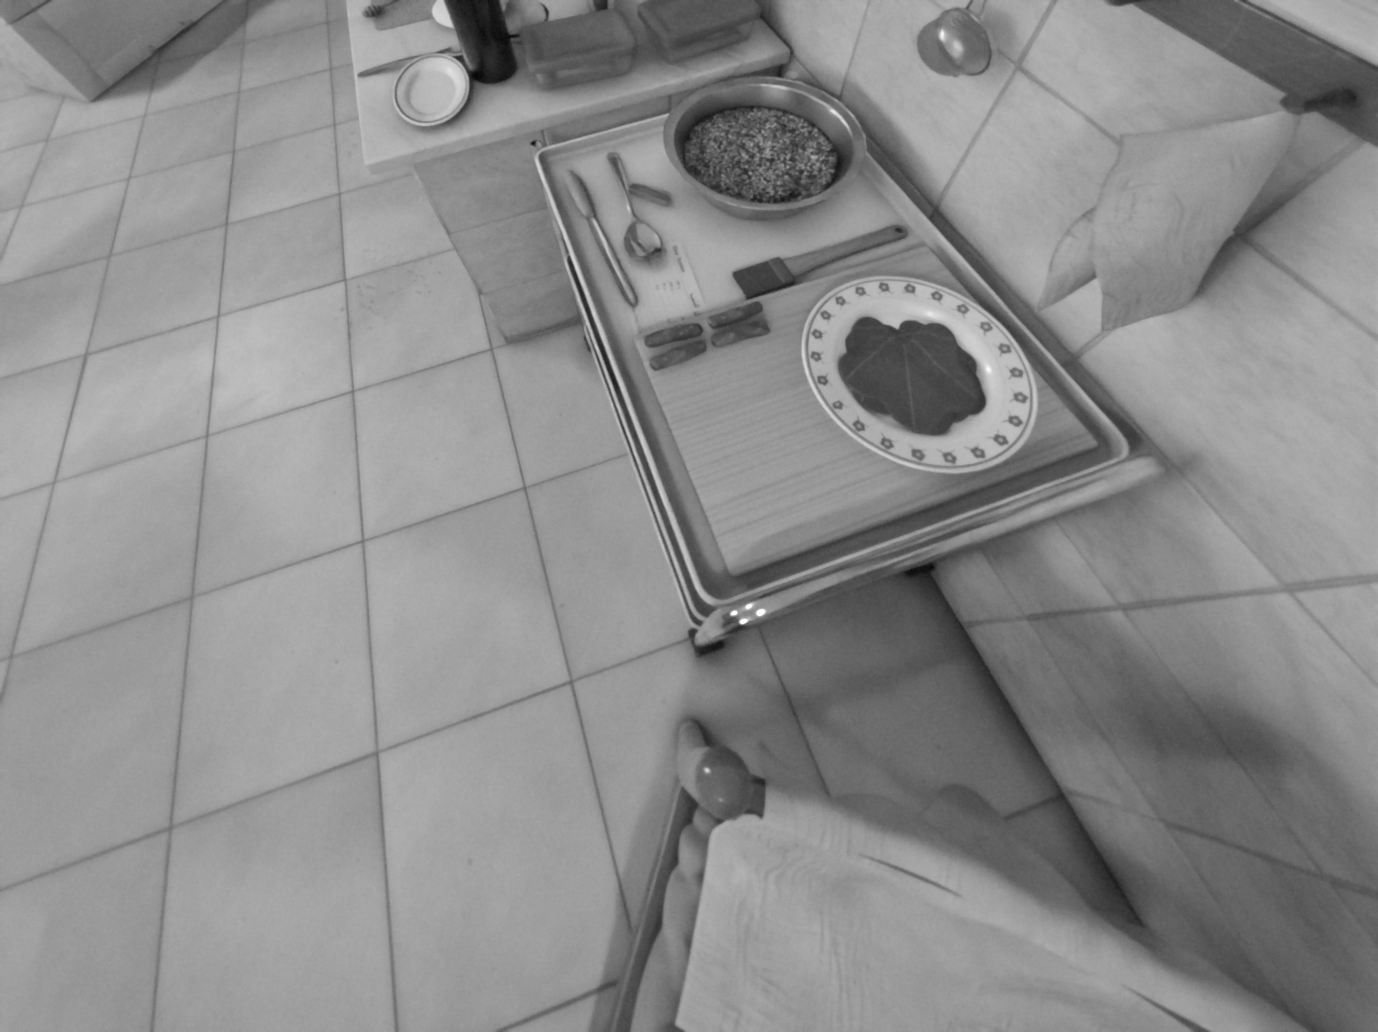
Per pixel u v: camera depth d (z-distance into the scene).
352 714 1.064
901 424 0.588
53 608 1.219
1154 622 0.635
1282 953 0.615
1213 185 0.385
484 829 0.956
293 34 2.479
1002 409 0.582
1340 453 0.424
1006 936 0.460
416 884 0.925
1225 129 0.367
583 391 1.394
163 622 1.184
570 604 1.134
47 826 1.011
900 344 0.640
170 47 2.510
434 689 1.074
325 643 1.135
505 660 1.090
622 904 0.891
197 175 1.995
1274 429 0.461
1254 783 0.583
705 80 0.964
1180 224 0.409
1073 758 0.859
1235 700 0.571
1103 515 0.656
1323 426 0.429
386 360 1.495
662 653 1.074
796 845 0.518
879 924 0.549
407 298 1.605
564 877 0.914
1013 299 0.680
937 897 0.408
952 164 0.703
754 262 0.748
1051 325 0.639
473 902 0.908
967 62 0.633
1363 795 0.486
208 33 2.550
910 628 1.061
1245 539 0.511
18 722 1.105
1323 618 0.471
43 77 2.295
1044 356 0.621
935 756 0.957
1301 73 0.364
